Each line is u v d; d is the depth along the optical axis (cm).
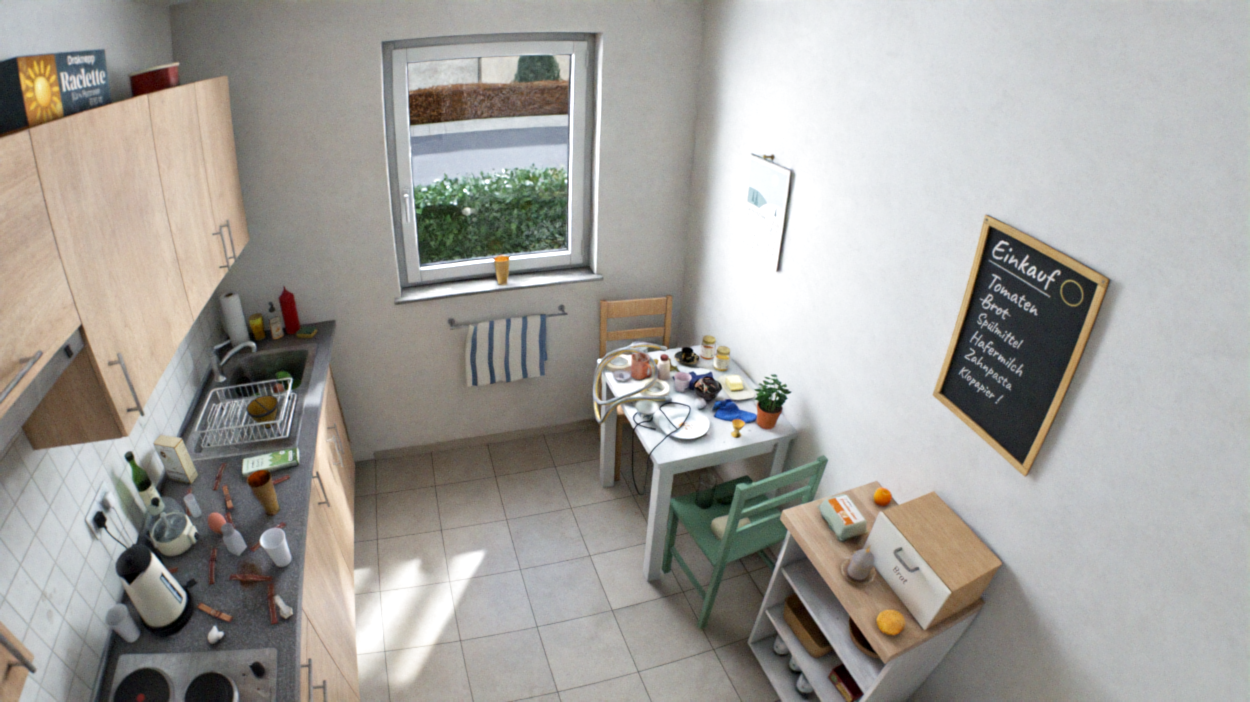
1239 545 68.0
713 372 269.4
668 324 315.3
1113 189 92.0
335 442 227.4
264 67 197.8
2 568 72.5
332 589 184.1
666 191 293.1
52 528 93.9
